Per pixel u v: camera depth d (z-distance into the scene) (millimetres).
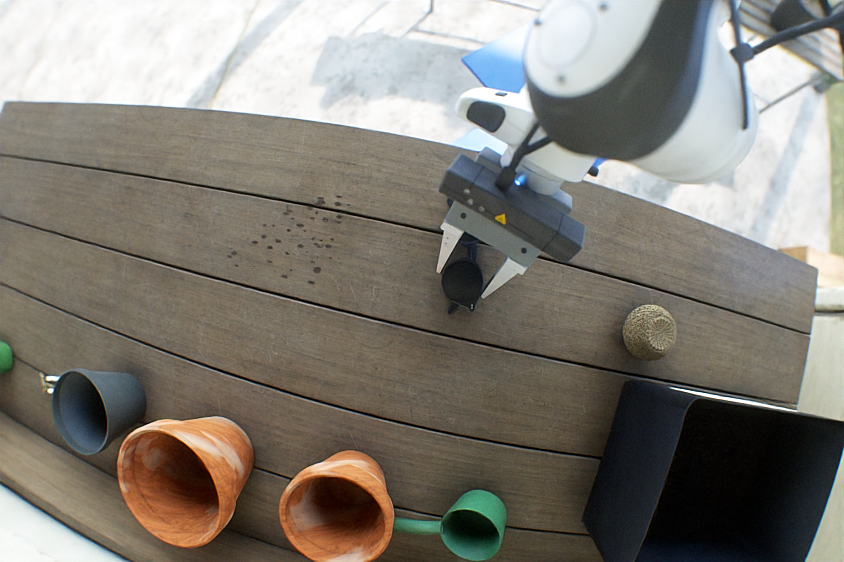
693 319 446
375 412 442
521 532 436
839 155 1331
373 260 449
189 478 402
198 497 386
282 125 455
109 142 456
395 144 454
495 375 444
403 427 441
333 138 454
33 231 451
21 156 456
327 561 331
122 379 408
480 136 1315
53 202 452
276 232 450
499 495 438
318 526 371
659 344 395
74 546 314
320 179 452
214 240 450
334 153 454
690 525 411
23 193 453
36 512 328
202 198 452
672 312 447
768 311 447
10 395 440
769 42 153
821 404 545
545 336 445
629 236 450
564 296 447
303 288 447
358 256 449
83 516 336
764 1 888
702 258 449
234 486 338
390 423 442
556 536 435
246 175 453
